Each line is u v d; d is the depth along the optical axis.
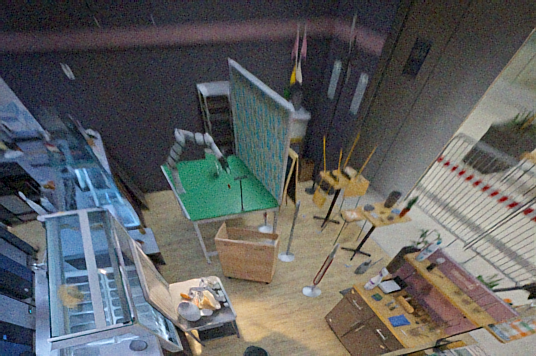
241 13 2.257
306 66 2.775
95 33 2.133
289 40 2.524
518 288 1.402
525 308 1.610
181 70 2.523
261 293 2.812
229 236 3.299
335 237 3.317
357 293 1.777
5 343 2.059
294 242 3.256
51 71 2.286
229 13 2.237
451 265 1.337
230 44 2.435
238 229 2.306
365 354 2.059
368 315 1.767
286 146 1.798
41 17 1.986
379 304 1.666
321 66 2.813
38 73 2.276
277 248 2.330
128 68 2.404
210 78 2.648
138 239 2.091
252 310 2.690
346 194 2.717
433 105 2.694
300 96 2.912
